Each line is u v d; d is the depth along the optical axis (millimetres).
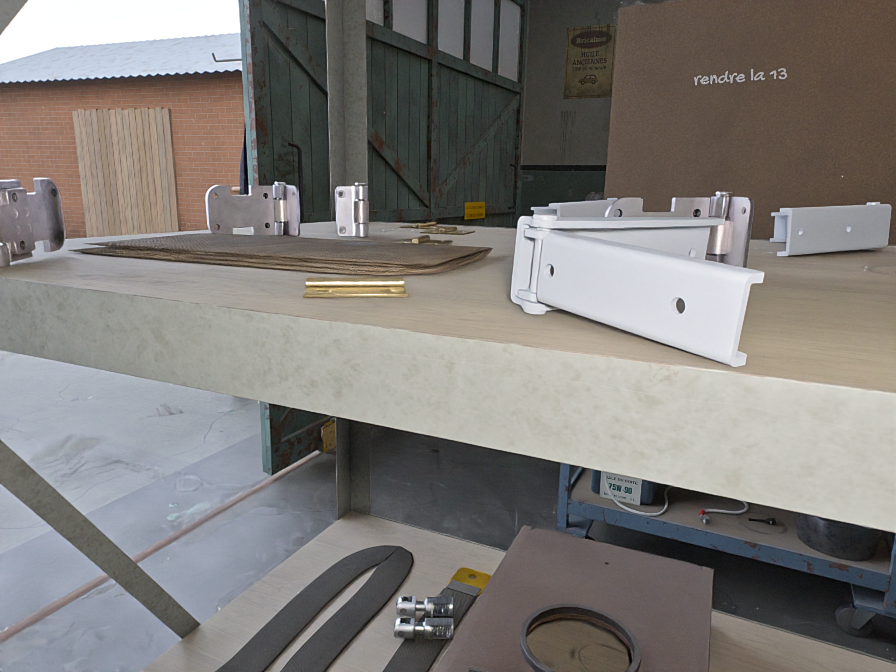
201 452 2796
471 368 240
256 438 2954
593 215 641
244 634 768
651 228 338
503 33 4077
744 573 2005
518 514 2320
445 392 247
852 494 194
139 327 315
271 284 358
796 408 196
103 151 10529
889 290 377
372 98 2859
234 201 635
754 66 2107
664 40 2203
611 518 1926
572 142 4676
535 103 4737
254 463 2695
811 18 2021
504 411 238
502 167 4294
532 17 4631
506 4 4066
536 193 4861
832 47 2012
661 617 696
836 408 191
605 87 4506
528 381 231
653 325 230
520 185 4880
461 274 413
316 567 900
